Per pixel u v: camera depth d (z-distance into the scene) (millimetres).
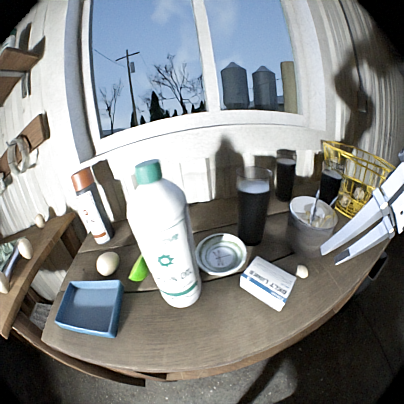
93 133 399
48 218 410
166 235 142
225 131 385
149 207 132
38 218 320
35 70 152
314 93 381
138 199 137
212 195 497
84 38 209
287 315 166
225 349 150
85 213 311
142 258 250
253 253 280
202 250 289
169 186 148
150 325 187
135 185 431
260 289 191
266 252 275
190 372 467
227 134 389
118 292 218
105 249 350
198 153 405
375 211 84
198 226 378
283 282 189
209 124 457
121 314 201
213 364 137
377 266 491
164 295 201
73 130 308
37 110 234
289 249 267
